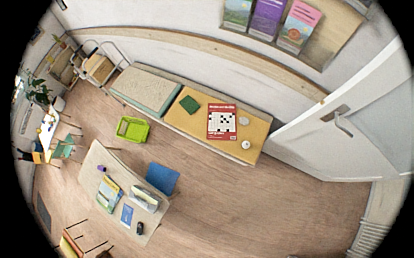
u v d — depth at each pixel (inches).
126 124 53.39
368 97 8.86
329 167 32.62
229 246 39.05
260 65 24.22
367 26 6.16
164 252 36.77
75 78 63.97
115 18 24.98
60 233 27.37
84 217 37.21
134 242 37.04
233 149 34.33
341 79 16.06
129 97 39.07
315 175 45.64
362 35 7.73
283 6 11.54
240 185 47.97
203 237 40.47
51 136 32.83
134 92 39.70
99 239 34.18
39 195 32.57
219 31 21.46
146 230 27.48
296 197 45.64
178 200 45.51
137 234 26.13
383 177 15.54
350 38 9.54
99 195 29.12
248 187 47.69
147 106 37.97
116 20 25.81
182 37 25.80
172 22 22.91
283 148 39.29
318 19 10.11
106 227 37.69
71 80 64.32
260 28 16.22
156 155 51.08
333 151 24.10
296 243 37.67
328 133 19.58
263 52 21.60
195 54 30.72
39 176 38.39
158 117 37.57
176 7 18.76
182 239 39.76
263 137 35.47
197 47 27.26
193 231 41.29
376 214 27.30
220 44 23.84
